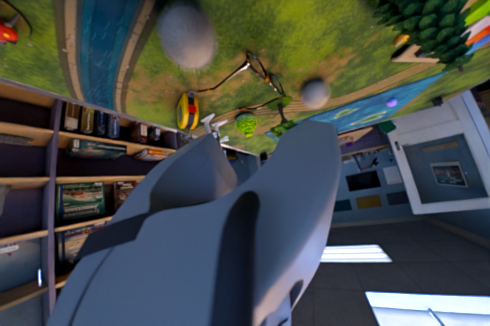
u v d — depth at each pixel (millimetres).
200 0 153
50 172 844
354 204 3490
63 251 910
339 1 176
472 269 1398
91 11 137
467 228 1927
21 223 845
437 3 118
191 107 300
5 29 116
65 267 897
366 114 657
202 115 414
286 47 239
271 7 174
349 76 348
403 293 1382
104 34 162
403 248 2103
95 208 1103
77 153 1107
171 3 135
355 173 3534
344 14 194
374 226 3100
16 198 850
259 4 168
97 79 221
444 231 2217
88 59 186
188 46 152
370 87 418
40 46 153
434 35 130
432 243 2020
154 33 177
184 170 85
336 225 3599
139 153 1592
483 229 1697
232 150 3514
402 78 391
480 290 1163
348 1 177
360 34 231
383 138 3293
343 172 3661
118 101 282
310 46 244
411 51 262
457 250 1733
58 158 1086
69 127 983
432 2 119
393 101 499
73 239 971
